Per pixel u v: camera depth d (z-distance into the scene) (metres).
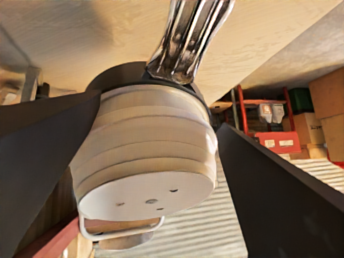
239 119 2.731
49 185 0.056
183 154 0.080
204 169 0.086
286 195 0.058
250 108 2.479
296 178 0.056
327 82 2.105
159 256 2.060
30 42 0.134
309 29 1.313
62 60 0.159
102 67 0.175
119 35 0.133
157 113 0.082
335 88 2.024
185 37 0.091
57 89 0.216
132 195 0.086
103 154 0.076
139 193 0.086
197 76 0.209
